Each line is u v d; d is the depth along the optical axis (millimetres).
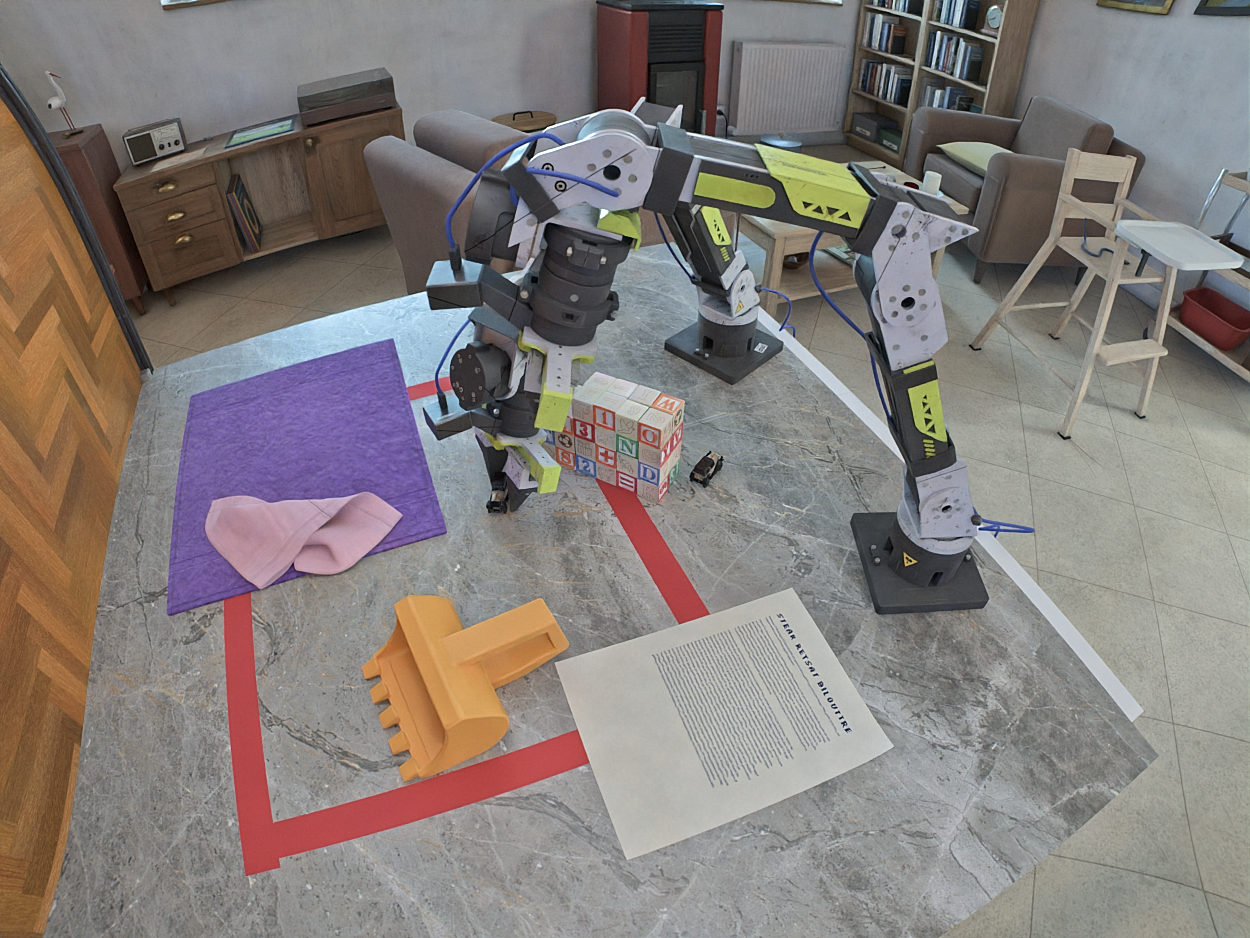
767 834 556
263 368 1054
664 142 420
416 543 792
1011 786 575
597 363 1060
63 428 707
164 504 824
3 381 589
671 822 565
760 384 1029
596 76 3378
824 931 490
